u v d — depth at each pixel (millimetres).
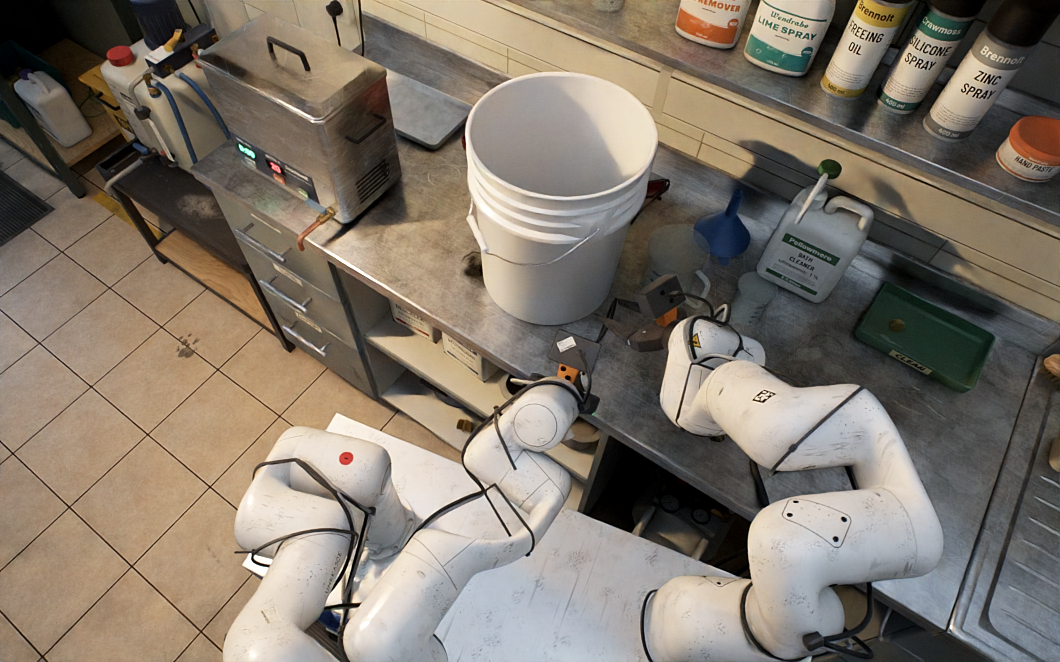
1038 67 949
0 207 2646
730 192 1422
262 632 716
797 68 1019
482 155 1163
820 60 1062
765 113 1224
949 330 1281
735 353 916
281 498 875
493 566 786
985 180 917
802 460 650
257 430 2129
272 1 1935
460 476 1244
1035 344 1242
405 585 727
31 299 2406
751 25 1113
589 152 1237
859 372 1235
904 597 1019
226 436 2117
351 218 1406
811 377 1229
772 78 1036
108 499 2003
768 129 1241
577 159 1263
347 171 1314
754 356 936
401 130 1557
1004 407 1196
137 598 1850
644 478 2045
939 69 929
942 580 1033
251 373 2241
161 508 1989
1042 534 1079
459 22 1512
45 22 2948
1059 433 1176
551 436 809
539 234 1046
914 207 1176
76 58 2951
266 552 861
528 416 812
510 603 1123
